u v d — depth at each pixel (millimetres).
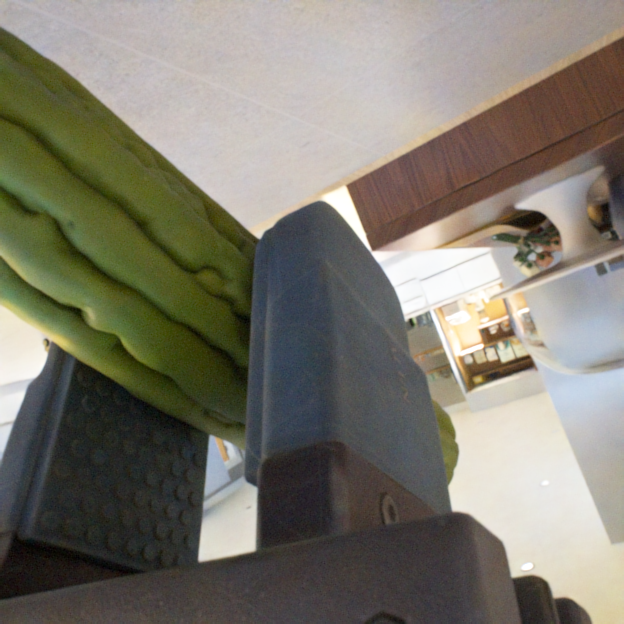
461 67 362
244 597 52
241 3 218
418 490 81
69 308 83
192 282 86
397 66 325
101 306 80
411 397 92
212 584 55
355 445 68
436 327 8763
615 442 2588
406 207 716
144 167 82
